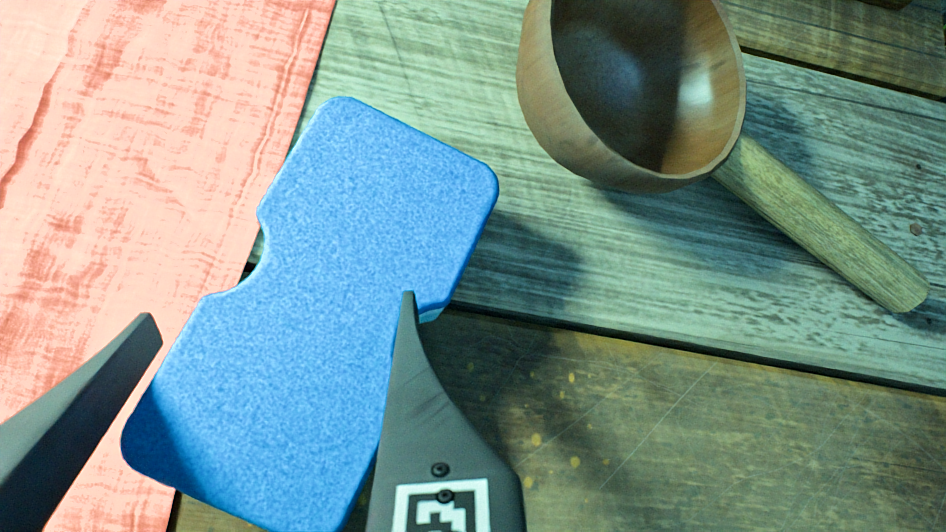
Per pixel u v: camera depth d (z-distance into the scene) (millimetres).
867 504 248
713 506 237
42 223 220
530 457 230
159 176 232
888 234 284
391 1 271
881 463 254
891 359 267
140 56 242
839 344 265
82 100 233
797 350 260
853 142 294
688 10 248
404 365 157
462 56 270
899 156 297
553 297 248
